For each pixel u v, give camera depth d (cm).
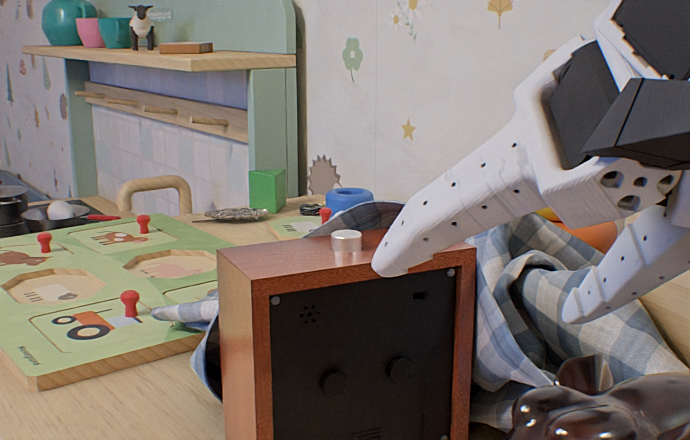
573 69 20.1
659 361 32.9
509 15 64.8
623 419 21.0
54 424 38.6
